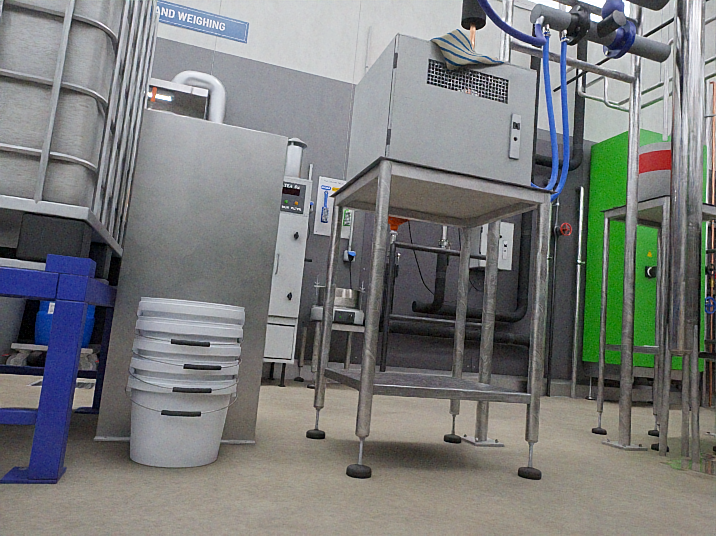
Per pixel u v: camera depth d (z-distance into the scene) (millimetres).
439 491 1411
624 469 1908
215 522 1049
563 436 2529
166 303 1420
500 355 4642
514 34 1849
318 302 3867
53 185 1265
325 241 4242
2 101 1247
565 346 4859
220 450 1635
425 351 4425
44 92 1276
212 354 1437
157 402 1401
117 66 1401
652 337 4448
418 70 1722
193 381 1408
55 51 1292
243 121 4120
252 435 1788
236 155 1851
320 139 4302
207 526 1025
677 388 5203
